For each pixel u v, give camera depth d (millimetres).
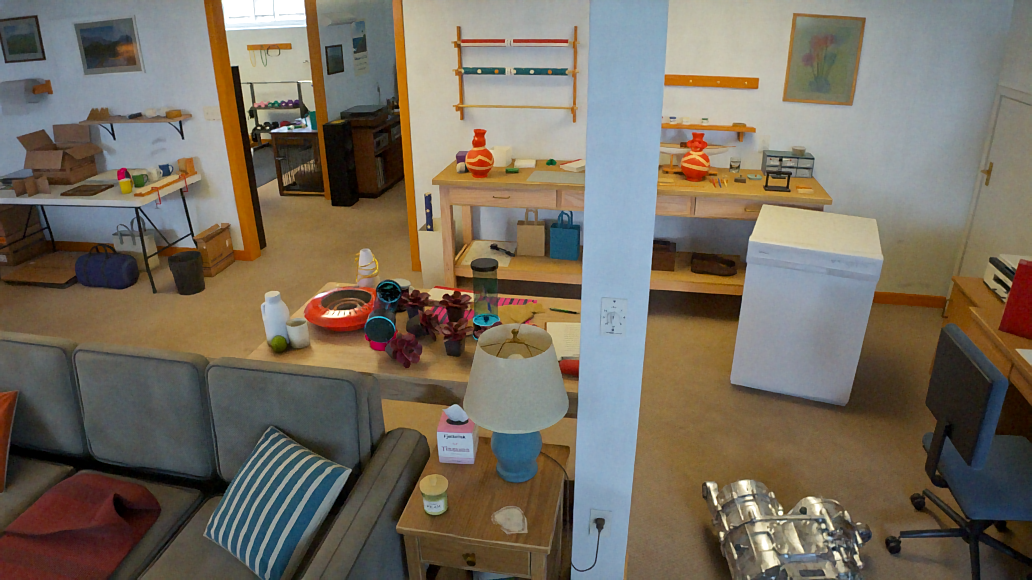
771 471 2932
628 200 1659
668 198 3888
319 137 6616
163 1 4545
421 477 2035
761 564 2163
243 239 5263
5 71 5030
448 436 2051
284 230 6016
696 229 4554
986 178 3905
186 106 4870
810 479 2874
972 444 2022
